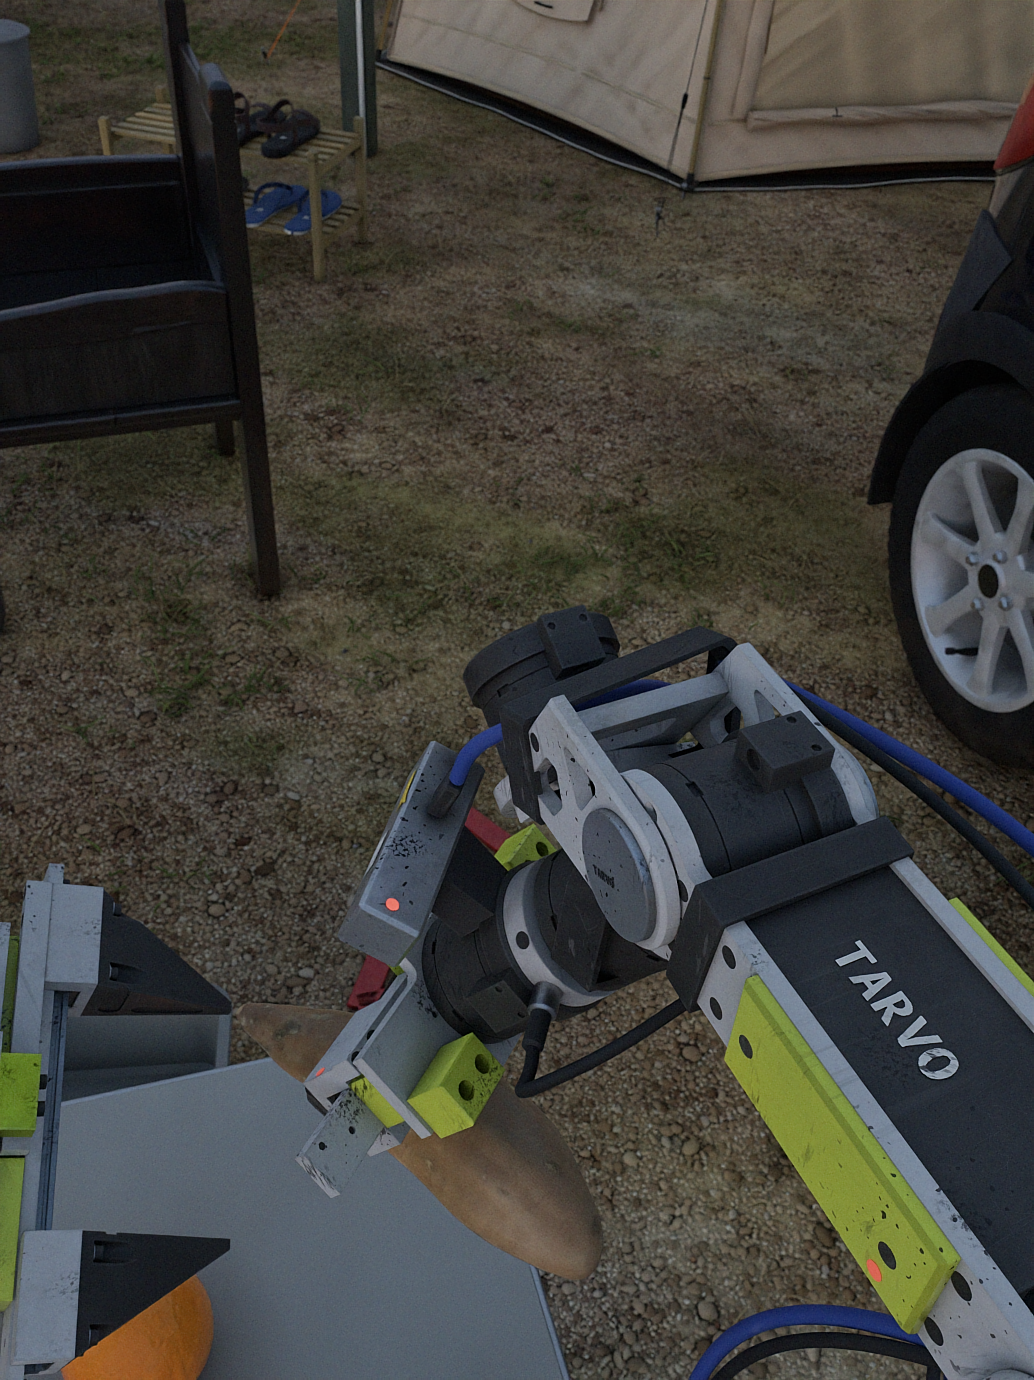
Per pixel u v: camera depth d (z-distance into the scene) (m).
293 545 2.639
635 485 2.861
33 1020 0.511
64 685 2.292
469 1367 0.754
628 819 0.383
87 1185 0.828
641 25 4.268
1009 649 2.250
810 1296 1.532
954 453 2.125
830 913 0.367
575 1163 0.573
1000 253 1.948
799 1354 1.482
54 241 2.549
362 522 2.711
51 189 2.490
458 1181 0.560
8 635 2.390
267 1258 0.798
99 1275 0.479
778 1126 0.349
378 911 0.464
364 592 2.530
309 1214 0.820
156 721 2.232
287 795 2.112
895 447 2.337
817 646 2.458
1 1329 0.482
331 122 4.582
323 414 3.042
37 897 0.537
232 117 1.935
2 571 2.536
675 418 3.092
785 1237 1.585
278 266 3.654
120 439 2.922
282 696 2.293
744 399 3.176
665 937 0.385
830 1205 0.333
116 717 2.235
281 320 3.401
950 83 4.281
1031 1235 0.300
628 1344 1.483
